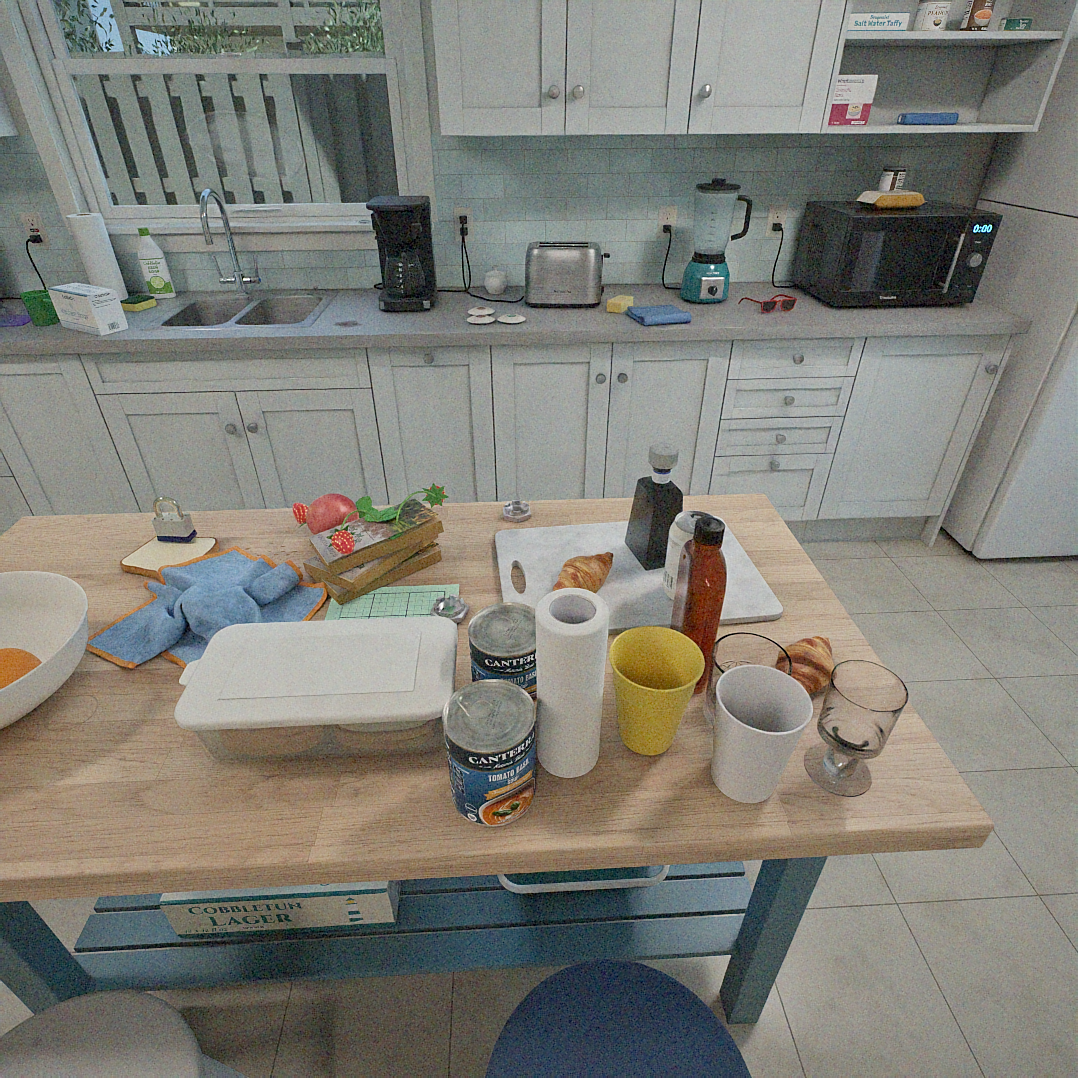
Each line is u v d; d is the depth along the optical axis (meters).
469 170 2.342
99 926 1.236
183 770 0.697
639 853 0.633
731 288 2.516
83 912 1.471
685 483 2.443
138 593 0.950
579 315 2.205
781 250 2.548
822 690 0.788
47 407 2.152
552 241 2.302
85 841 0.630
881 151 2.379
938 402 2.316
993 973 1.360
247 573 0.962
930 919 1.451
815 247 2.344
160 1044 0.726
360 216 2.455
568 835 0.633
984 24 1.987
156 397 2.146
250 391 2.152
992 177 2.380
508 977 1.358
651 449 0.904
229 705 0.668
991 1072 1.222
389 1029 1.283
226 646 0.740
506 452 2.324
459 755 0.594
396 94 2.260
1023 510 2.401
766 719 0.679
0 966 1.012
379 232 2.252
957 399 2.314
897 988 1.338
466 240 2.465
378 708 0.663
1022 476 2.320
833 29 1.908
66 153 2.281
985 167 2.428
